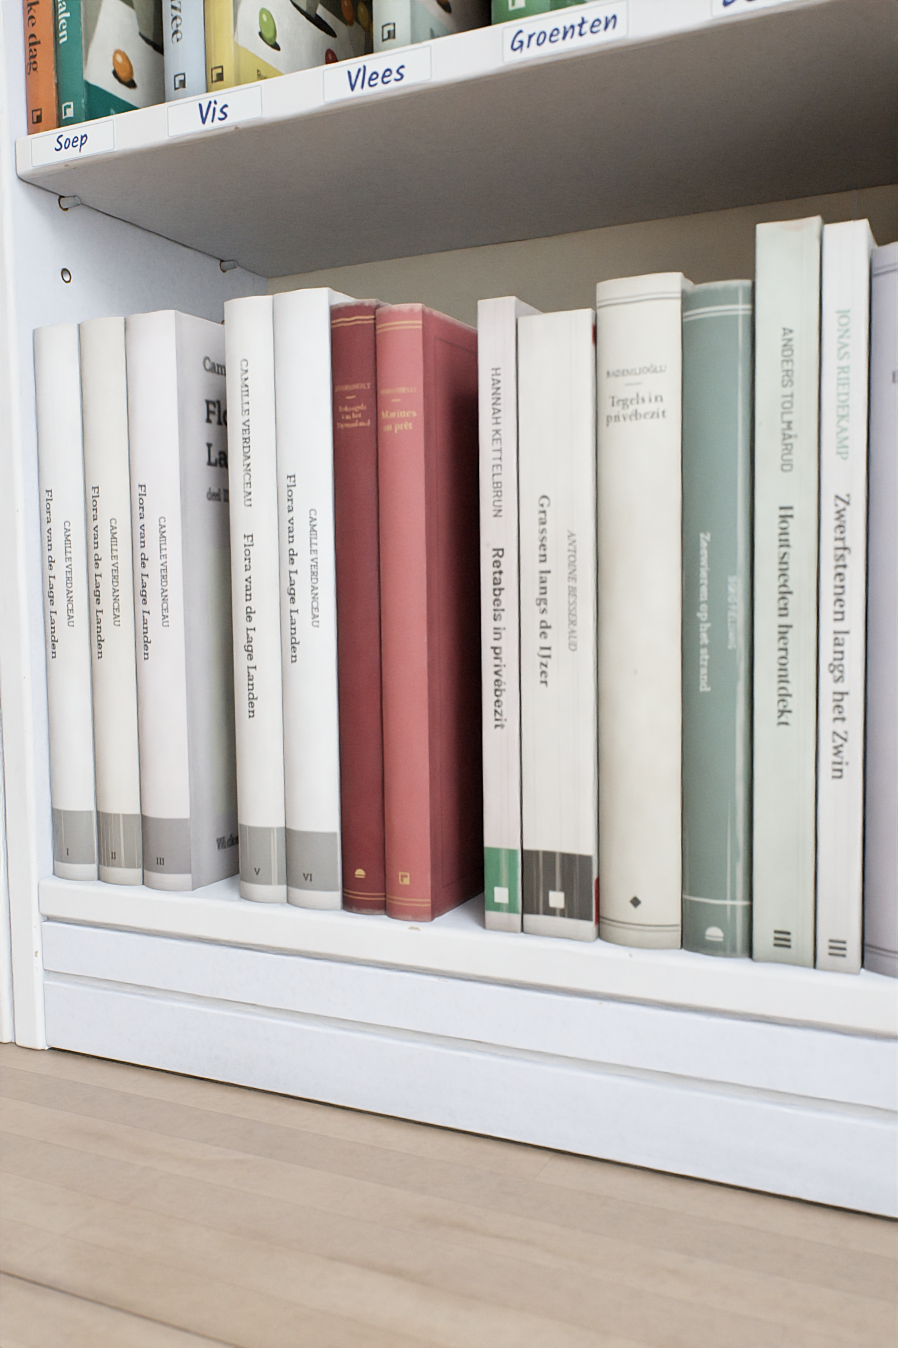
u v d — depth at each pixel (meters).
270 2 0.530
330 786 0.508
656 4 0.420
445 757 0.501
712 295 0.423
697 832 0.441
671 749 0.444
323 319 0.494
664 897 0.448
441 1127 0.494
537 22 0.439
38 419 0.564
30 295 0.565
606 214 0.621
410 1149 0.475
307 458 0.499
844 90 0.469
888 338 0.402
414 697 0.485
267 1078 0.526
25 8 0.551
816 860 0.430
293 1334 0.358
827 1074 0.420
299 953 0.520
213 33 0.508
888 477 0.404
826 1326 0.358
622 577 0.444
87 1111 0.514
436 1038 0.493
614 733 0.451
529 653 0.463
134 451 0.541
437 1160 0.465
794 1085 0.425
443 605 0.496
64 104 0.545
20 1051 0.582
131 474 0.545
